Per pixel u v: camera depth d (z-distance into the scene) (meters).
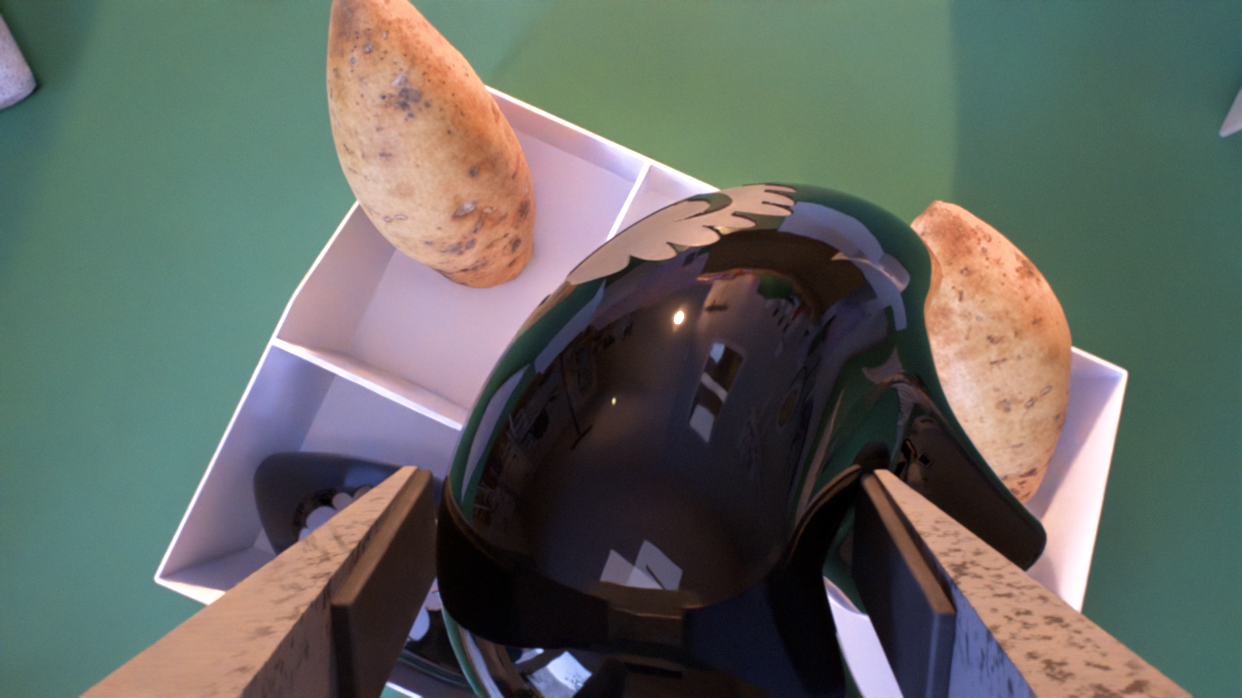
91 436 0.323
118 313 0.326
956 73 0.329
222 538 0.286
